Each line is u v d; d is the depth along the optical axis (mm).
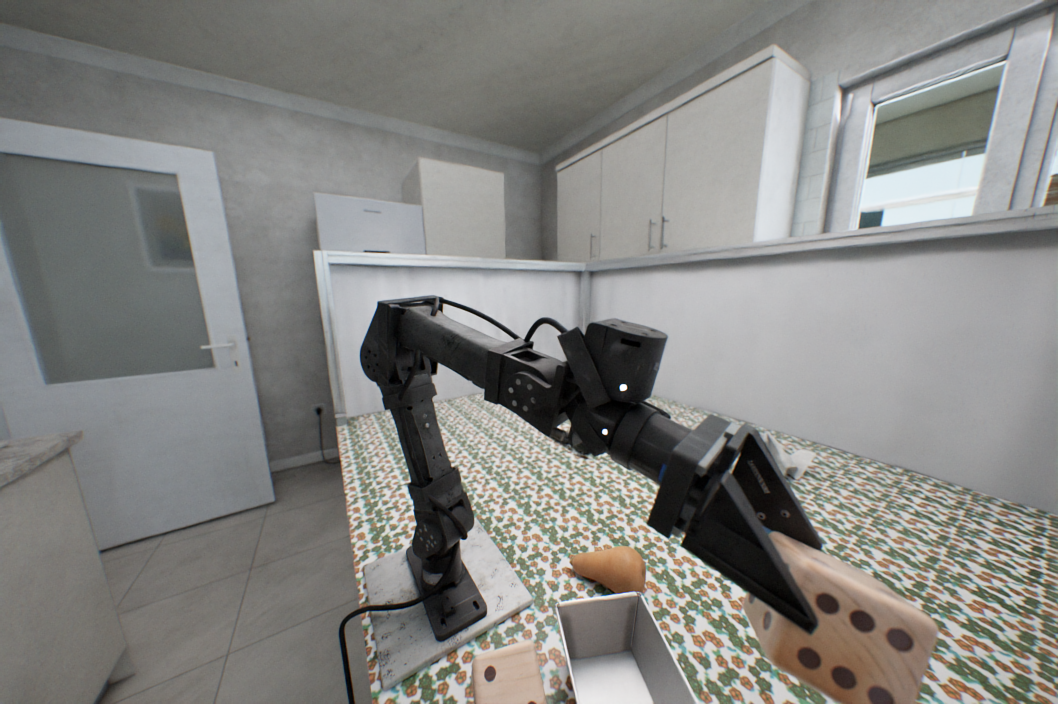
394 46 1766
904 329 835
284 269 2335
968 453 772
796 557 222
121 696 1091
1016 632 452
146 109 1898
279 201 2264
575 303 1796
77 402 1592
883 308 865
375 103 2289
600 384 289
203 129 2026
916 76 1250
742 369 1178
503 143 2927
